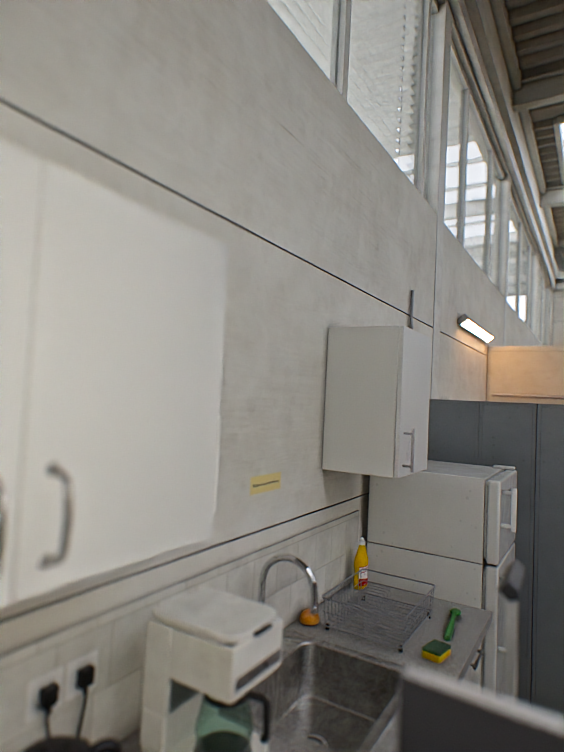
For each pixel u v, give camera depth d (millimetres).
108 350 815
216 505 1587
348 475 2432
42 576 726
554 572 2786
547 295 12117
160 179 1363
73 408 763
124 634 1275
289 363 1949
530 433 2887
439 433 3141
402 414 2052
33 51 1057
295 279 1976
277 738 1311
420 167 3492
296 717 1681
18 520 695
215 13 1544
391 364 2064
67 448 756
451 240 4023
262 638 1167
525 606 2846
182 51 1427
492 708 601
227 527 1638
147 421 889
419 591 2409
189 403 979
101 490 809
